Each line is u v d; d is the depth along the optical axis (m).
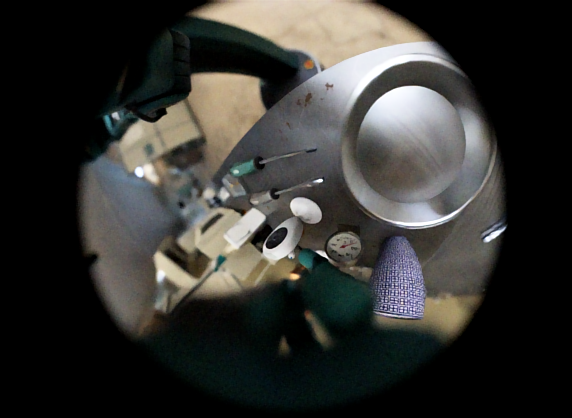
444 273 0.076
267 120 0.128
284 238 0.137
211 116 1.344
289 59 0.305
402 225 0.080
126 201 1.256
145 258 1.152
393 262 0.093
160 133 1.062
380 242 0.152
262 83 0.525
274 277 0.573
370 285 0.099
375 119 0.062
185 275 0.603
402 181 0.076
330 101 0.079
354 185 0.096
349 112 0.056
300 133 0.119
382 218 0.091
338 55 0.323
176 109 1.175
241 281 0.621
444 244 0.069
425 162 0.052
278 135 0.136
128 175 0.670
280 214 0.282
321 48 0.321
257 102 0.872
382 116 0.057
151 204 3.141
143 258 1.083
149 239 1.749
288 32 0.260
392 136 0.061
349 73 0.051
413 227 0.072
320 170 0.139
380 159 0.079
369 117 0.063
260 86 0.549
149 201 3.053
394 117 0.051
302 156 0.139
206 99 1.117
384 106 0.051
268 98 0.600
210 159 2.476
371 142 0.076
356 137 0.079
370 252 0.182
